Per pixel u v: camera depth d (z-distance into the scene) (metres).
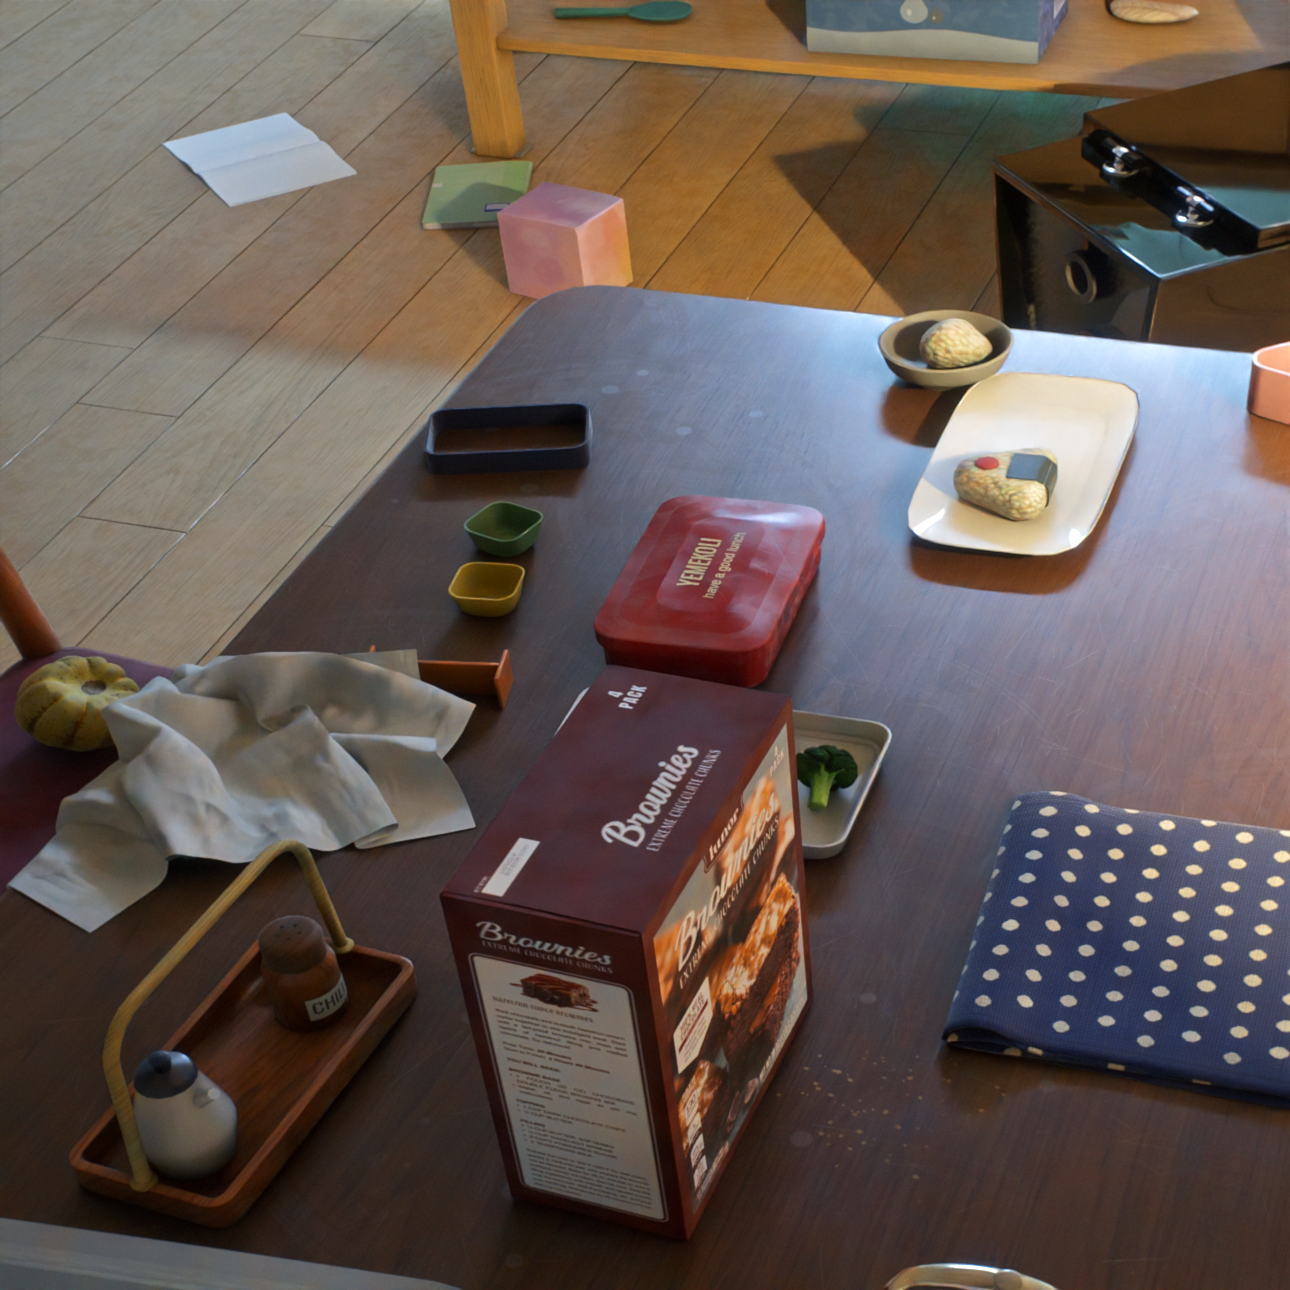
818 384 1.958
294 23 4.369
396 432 3.250
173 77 4.214
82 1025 1.435
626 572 1.688
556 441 1.915
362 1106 1.368
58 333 3.524
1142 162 2.819
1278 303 2.756
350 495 3.133
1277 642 1.649
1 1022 1.442
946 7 3.503
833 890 1.482
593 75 4.117
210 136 4.014
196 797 1.550
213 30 4.365
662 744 1.198
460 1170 1.327
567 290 2.110
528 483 1.870
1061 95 3.930
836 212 3.667
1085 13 3.654
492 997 1.171
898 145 3.831
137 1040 1.422
